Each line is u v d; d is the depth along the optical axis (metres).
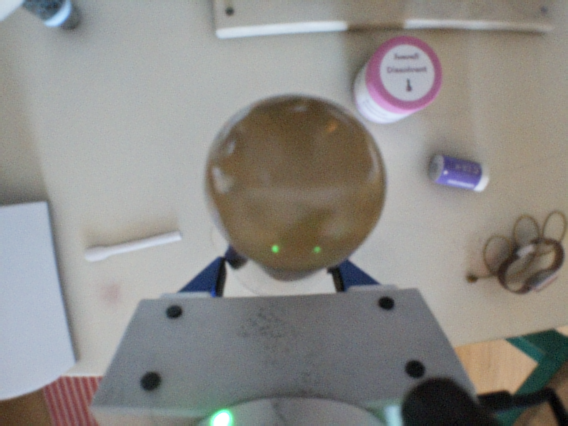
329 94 0.303
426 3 0.282
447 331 0.328
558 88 0.308
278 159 0.087
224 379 0.096
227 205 0.090
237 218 0.089
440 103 0.307
